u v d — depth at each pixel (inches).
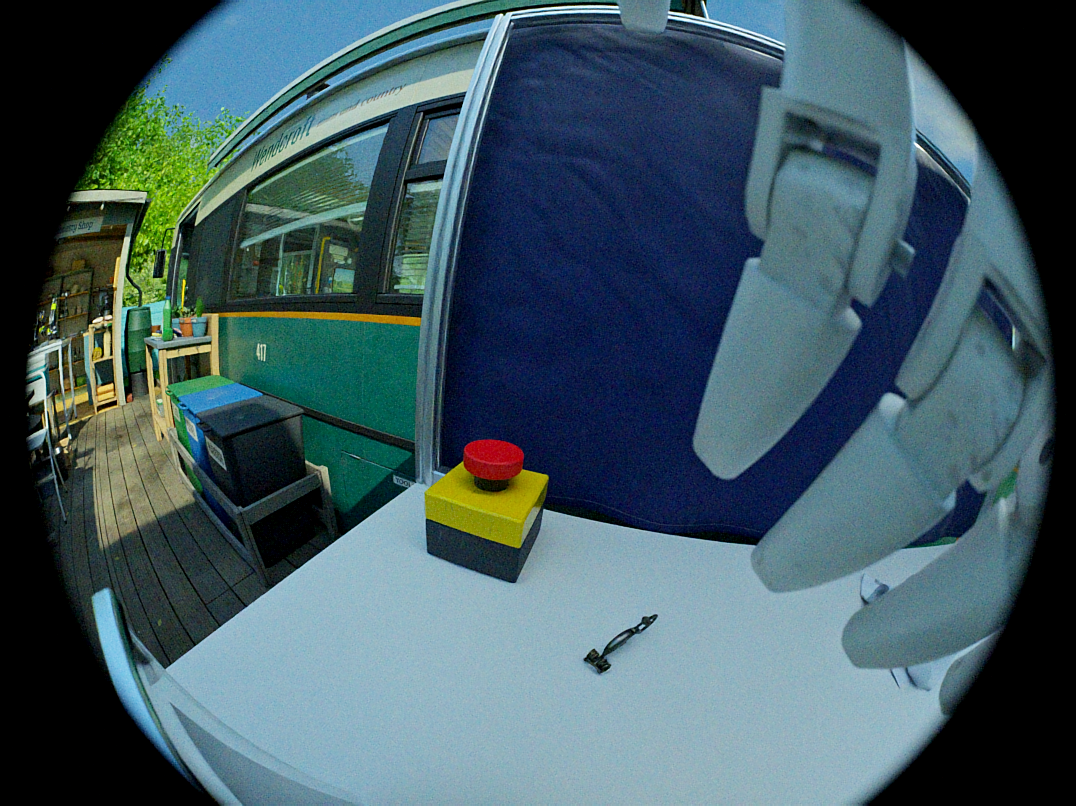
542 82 8.07
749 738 2.74
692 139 7.53
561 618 6.49
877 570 6.66
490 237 10.00
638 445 10.40
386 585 6.48
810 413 8.57
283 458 35.12
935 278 5.39
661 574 8.25
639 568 8.51
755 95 6.26
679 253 8.72
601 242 9.45
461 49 24.55
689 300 8.86
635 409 10.29
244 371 47.04
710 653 5.26
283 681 2.95
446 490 7.71
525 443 11.17
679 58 6.49
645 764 2.76
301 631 4.29
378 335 36.14
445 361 10.95
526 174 9.17
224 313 46.83
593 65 7.56
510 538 7.12
